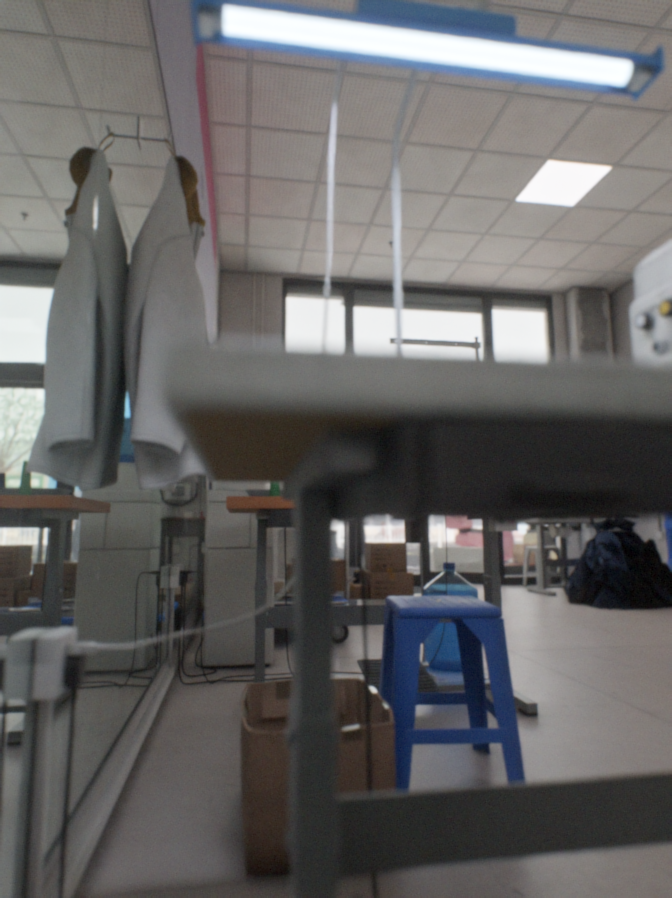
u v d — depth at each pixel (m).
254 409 0.341
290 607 2.209
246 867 1.065
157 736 1.789
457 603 1.519
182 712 2.023
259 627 2.109
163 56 1.917
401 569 4.592
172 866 1.097
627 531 5.012
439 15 0.749
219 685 2.373
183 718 1.959
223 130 4.238
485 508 0.341
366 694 0.857
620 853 1.137
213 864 1.103
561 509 0.348
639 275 0.898
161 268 1.394
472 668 1.688
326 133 4.273
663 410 0.367
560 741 1.737
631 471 0.359
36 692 0.812
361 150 4.466
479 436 0.347
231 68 3.669
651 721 1.914
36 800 0.820
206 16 0.702
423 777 1.487
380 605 2.264
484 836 0.650
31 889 0.804
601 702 2.125
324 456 0.410
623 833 0.675
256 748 1.093
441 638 2.498
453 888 1.027
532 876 1.062
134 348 1.359
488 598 2.291
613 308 7.131
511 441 0.349
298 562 0.599
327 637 0.581
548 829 0.663
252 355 0.329
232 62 3.622
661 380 0.368
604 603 4.619
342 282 6.744
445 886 1.033
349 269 6.509
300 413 0.353
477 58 0.767
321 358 0.335
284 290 6.618
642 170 4.726
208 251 4.375
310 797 0.553
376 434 0.401
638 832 0.678
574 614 4.313
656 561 4.813
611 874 1.068
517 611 4.479
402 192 5.024
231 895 1.010
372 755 1.117
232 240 5.849
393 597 1.657
